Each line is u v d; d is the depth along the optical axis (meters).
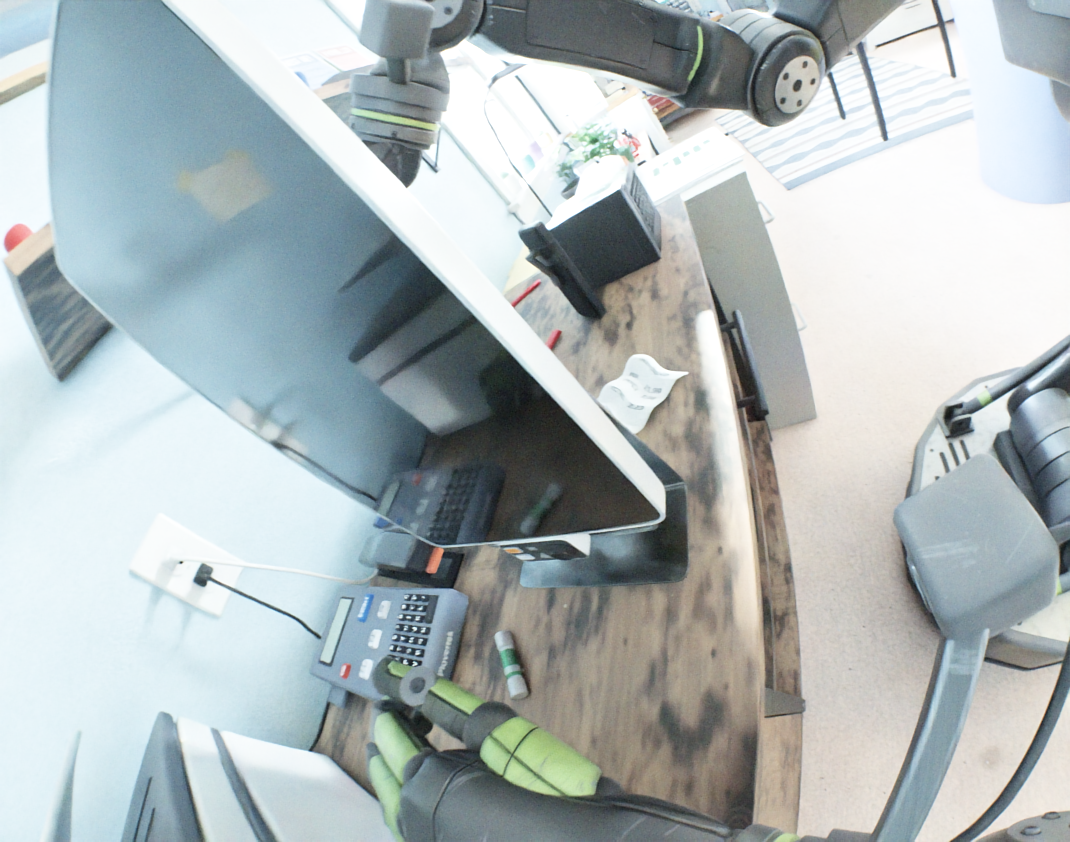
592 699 0.211
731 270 0.680
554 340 0.529
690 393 0.319
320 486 0.468
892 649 0.512
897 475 0.691
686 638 0.202
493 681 0.263
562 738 0.204
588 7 0.174
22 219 0.201
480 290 0.104
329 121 0.074
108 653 0.216
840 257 1.153
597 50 0.195
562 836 0.069
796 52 0.198
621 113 1.616
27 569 0.176
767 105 0.239
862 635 0.569
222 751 0.189
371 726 0.129
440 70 0.177
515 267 0.965
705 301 0.378
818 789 0.439
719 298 0.733
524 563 0.318
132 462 0.294
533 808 0.078
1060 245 0.524
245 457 0.400
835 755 0.462
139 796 0.126
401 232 0.086
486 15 0.164
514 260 1.030
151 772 0.133
